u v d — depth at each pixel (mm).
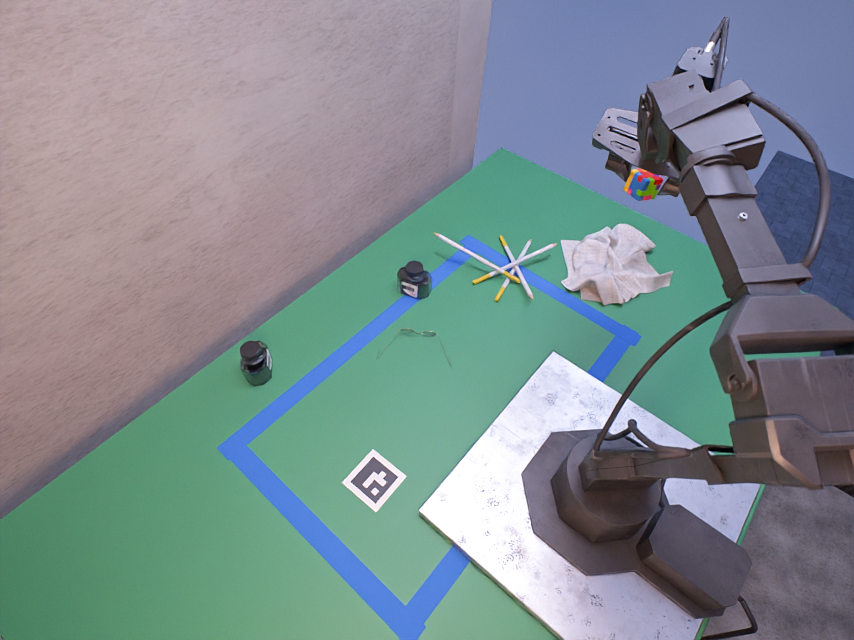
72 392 936
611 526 612
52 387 897
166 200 880
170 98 790
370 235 1462
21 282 758
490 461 737
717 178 406
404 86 1226
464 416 802
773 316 339
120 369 998
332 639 610
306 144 1073
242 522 693
